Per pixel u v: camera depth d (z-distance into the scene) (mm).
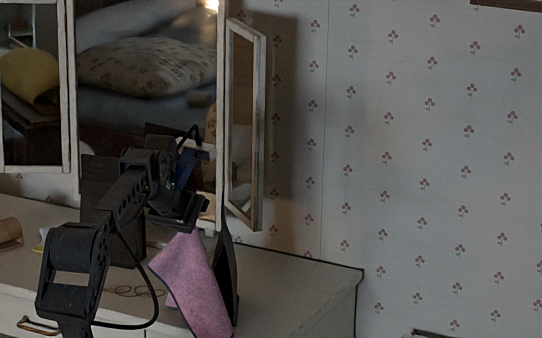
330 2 2798
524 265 2773
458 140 2758
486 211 2776
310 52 2854
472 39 2680
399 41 2753
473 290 2844
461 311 2872
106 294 2797
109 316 2728
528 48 2633
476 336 2873
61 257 1995
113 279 2868
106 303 2756
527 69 2646
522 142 2696
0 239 2987
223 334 2606
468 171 2768
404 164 2831
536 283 2773
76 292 1986
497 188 2750
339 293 2833
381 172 2861
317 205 2957
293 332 2648
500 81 2679
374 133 2841
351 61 2816
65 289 1991
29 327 2809
